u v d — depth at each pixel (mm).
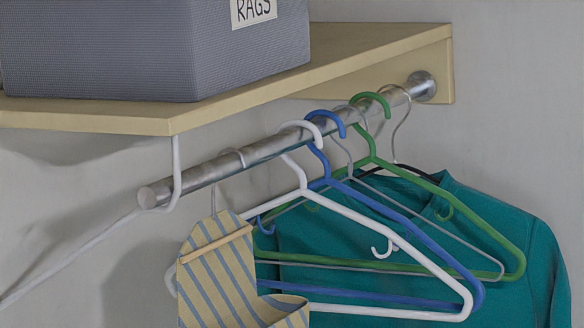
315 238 2065
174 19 1525
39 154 1777
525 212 1913
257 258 2111
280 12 1685
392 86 1966
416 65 2046
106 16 1565
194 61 1533
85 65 1593
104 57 1578
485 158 2046
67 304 1836
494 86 2016
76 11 1582
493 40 2003
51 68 1615
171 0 1522
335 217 2038
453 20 2027
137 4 1543
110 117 1503
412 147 2099
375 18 2086
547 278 1913
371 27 2029
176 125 1477
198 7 1533
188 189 1551
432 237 1973
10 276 1743
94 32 1577
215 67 1569
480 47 2015
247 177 2180
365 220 1740
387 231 1730
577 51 1947
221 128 2114
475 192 1936
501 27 1993
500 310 1944
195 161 2062
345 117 1837
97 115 1512
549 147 1995
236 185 2155
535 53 1977
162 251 2005
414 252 1720
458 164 2069
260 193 2213
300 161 2199
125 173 1925
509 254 1931
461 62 2034
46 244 1796
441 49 2021
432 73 2036
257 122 2196
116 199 1911
